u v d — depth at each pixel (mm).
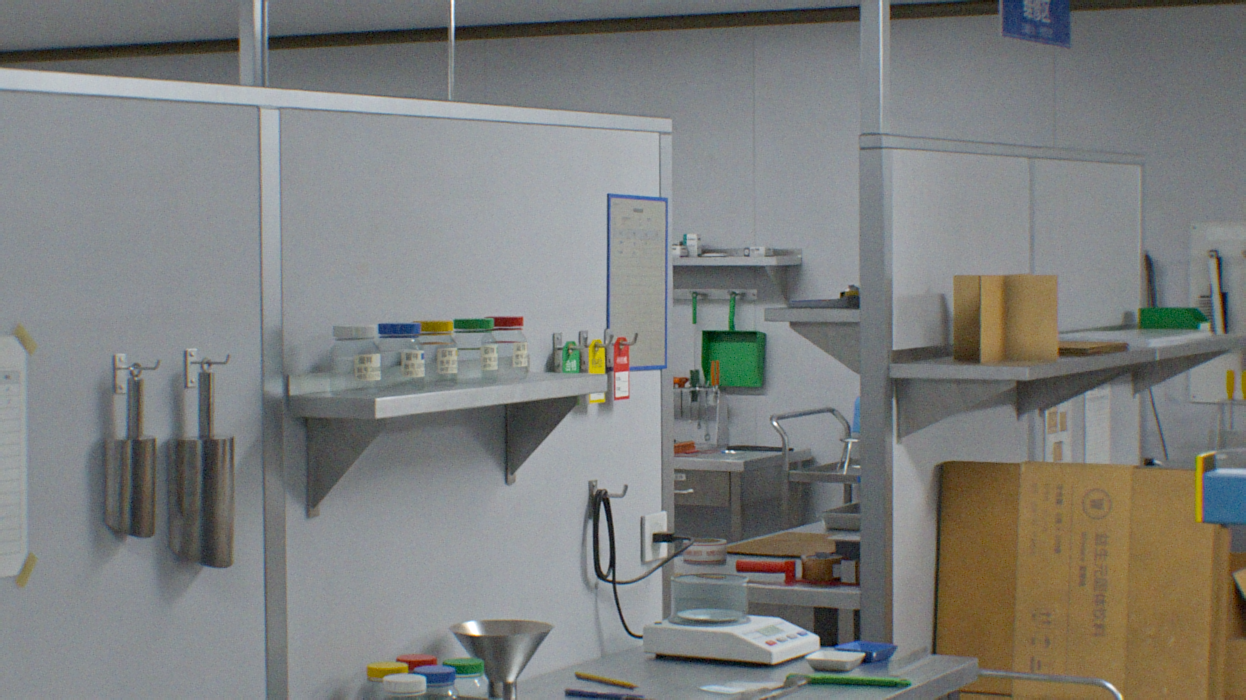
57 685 3312
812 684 4272
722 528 9783
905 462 5804
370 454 3934
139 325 3448
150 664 3477
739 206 9694
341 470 3771
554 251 4414
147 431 3466
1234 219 8817
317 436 3789
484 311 4218
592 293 4533
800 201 9576
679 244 9684
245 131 3647
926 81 9323
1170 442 8954
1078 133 9064
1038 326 5819
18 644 3247
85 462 3355
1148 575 5717
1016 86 9164
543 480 4393
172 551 3516
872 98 5675
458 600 4160
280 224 3726
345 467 3768
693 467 9156
